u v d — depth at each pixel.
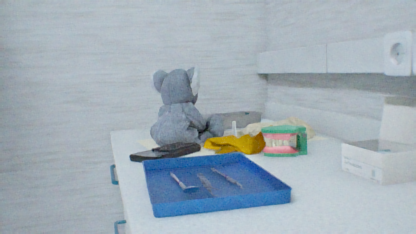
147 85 1.478
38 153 1.411
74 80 1.418
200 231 0.518
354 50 0.967
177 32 1.487
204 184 0.712
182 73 1.112
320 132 1.197
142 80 1.472
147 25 1.460
